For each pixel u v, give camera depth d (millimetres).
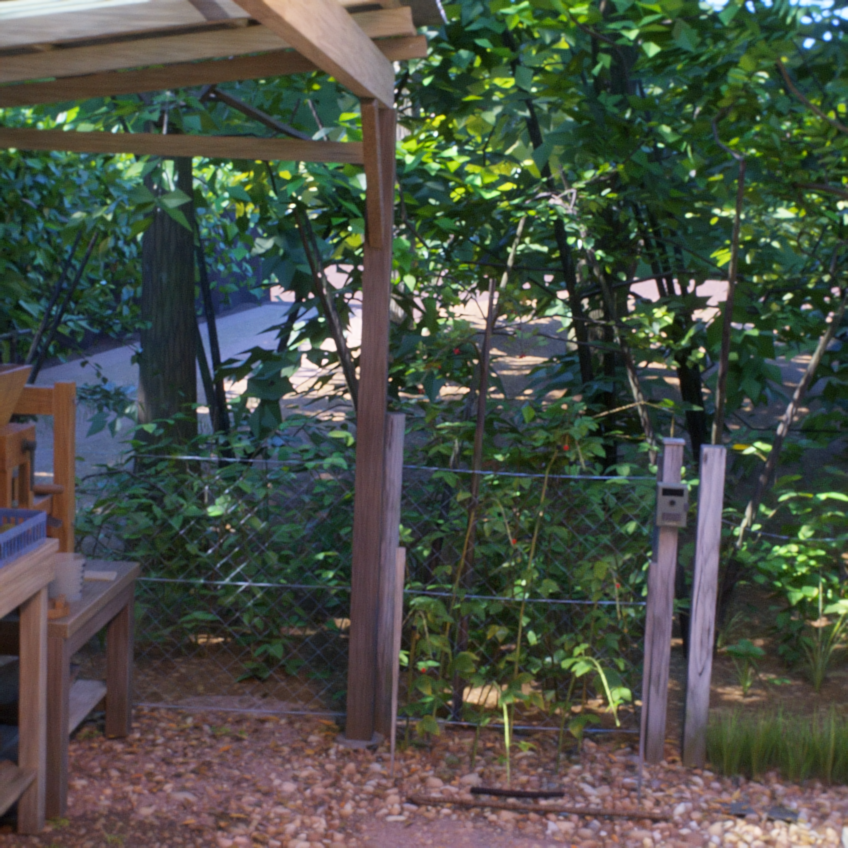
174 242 7494
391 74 4959
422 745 5344
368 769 5084
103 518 6186
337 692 5809
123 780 4884
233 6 3781
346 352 6174
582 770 5101
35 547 4238
